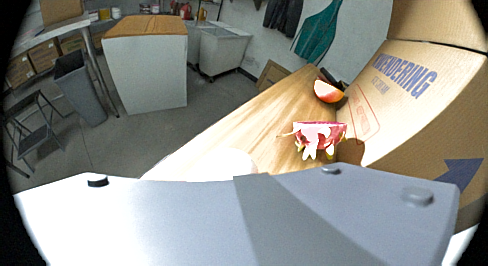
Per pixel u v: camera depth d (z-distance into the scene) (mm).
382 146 139
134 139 914
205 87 1671
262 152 196
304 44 1418
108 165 691
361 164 161
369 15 873
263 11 1481
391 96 163
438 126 71
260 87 2006
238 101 1698
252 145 198
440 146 74
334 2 964
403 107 127
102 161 682
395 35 200
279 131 238
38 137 309
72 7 275
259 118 243
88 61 1201
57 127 569
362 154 172
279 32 1535
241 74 2212
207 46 1379
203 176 67
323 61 1426
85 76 535
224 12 1771
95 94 680
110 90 1094
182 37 813
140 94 953
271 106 282
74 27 298
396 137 121
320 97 378
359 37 1054
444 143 69
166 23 863
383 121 160
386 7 721
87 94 607
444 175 75
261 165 180
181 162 145
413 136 96
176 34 773
